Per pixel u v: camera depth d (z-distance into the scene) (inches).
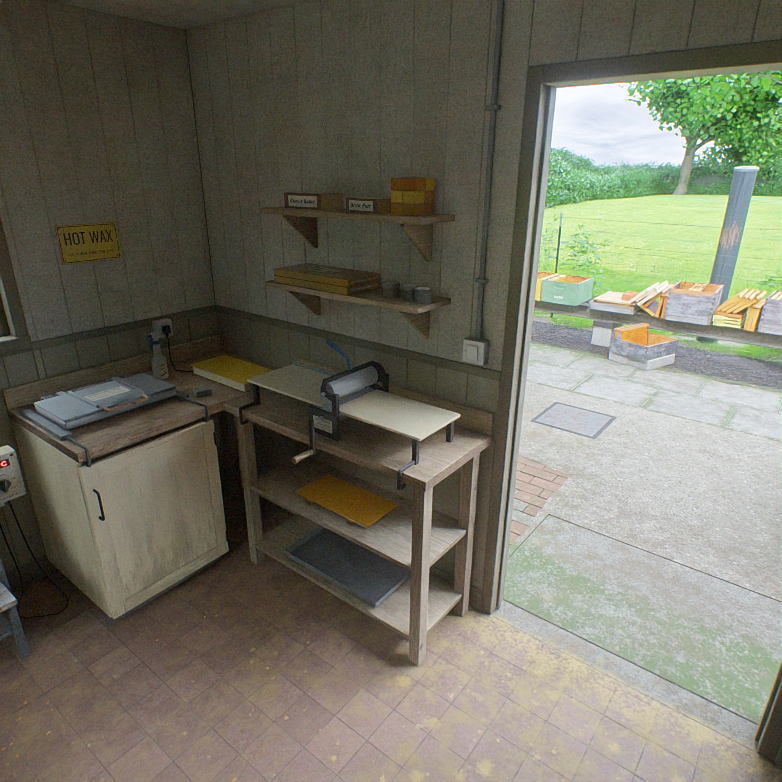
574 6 61.96
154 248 106.51
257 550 107.14
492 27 68.05
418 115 77.57
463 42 70.76
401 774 70.80
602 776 70.73
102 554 85.96
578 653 88.79
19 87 84.00
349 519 90.47
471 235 77.83
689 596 100.89
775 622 95.19
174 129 104.17
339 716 78.26
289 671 85.23
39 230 90.54
